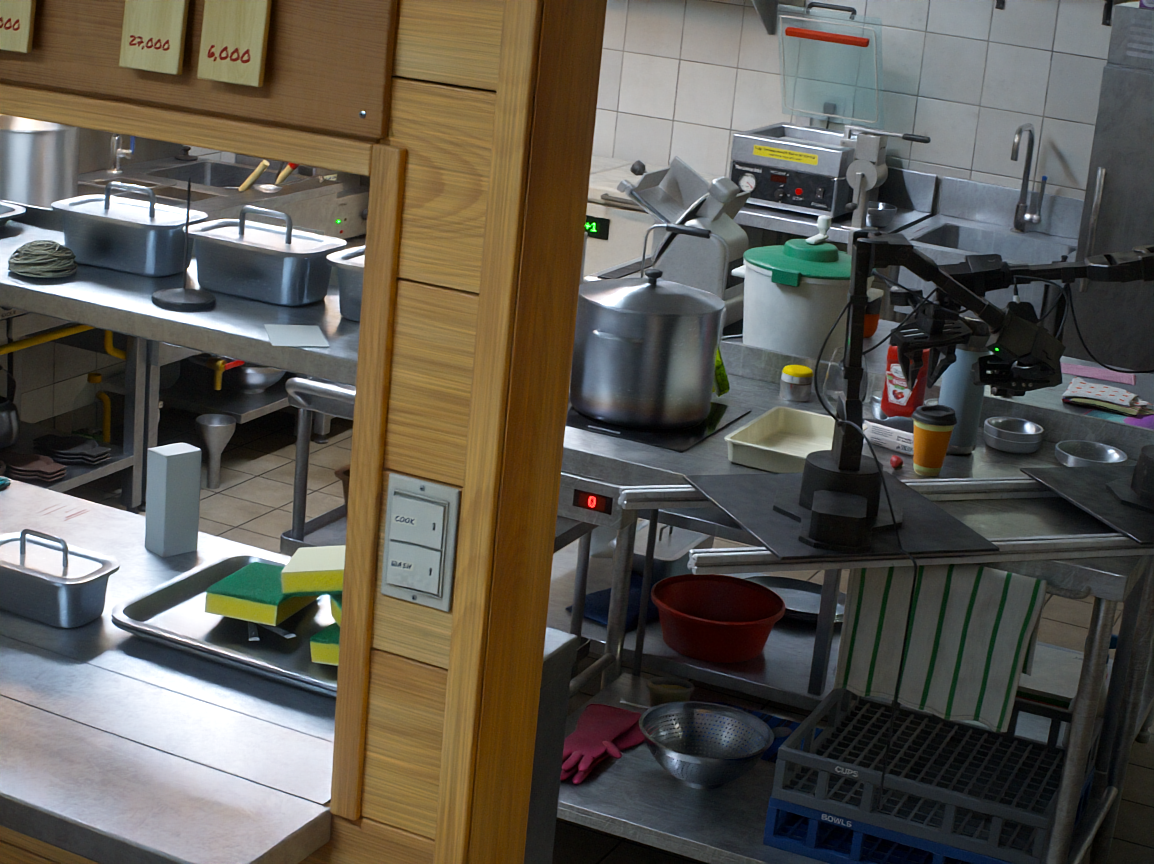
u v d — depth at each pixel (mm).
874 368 4347
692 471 3528
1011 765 3865
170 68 1855
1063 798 3378
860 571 3352
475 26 1756
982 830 3589
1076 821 3862
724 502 3264
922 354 3821
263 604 2368
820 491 3187
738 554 3054
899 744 3919
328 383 4018
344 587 1934
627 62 6665
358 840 2012
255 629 2378
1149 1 5376
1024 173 6097
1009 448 3817
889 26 6259
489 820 1982
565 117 1805
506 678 1947
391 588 1918
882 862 3653
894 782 3571
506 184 1763
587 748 3968
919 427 3610
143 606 2401
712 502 3272
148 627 2323
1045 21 6046
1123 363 5529
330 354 2078
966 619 3280
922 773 3794
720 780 3862
